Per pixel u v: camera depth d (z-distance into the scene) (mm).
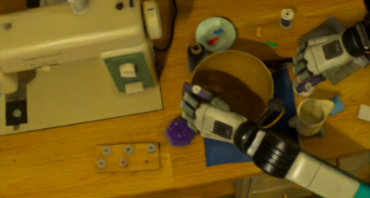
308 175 923
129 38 1017
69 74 1260
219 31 1285
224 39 1281
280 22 1296
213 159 1148
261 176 1316
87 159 1159
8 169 1152
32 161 1160
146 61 1100
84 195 1120
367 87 1213
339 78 1226
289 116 1187
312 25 1297
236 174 1132
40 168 1152
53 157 1163
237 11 1324
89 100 1226
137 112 1208
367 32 998
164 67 1259
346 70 1235
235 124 981
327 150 1147
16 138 1187
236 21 1310
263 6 1328
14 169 1151
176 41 1291
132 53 1057
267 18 1311
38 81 1255
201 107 1002
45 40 999
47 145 1177
